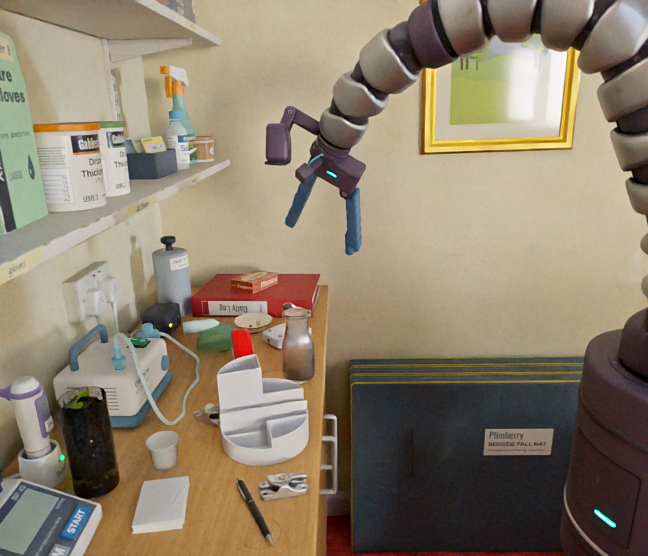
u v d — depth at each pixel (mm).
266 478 759
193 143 1281
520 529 1653
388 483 1610
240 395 834
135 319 1360
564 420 1531
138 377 879
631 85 619
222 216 1555
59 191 694
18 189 611
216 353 1154
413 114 1457
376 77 777
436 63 746
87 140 700
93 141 711
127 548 642
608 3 611
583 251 1566
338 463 1811
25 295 885
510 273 1591
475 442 1559
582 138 1468
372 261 1588
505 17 661
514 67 1408
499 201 1526
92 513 664
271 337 1171
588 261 1575
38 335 922
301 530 664
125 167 842
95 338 1136
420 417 1537
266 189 1528
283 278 1517
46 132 669
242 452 784
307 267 1598
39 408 722
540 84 1419
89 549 642
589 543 772
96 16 902
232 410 838
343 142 874
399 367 1590
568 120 1434
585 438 767
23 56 888
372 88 801
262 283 1404
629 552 716
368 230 1559
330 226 1558
